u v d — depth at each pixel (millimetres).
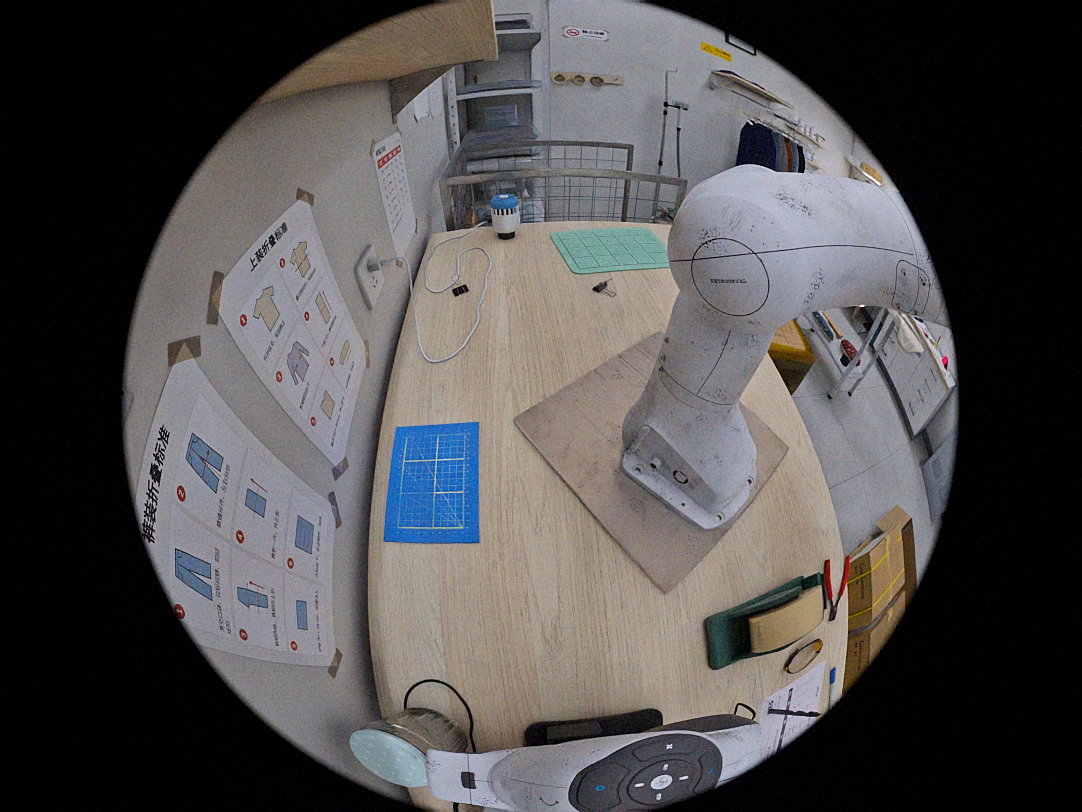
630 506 432
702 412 348
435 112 846
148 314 72
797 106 1118
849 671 481
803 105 1061
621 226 898
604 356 594
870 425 1507
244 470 207
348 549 376
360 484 450
